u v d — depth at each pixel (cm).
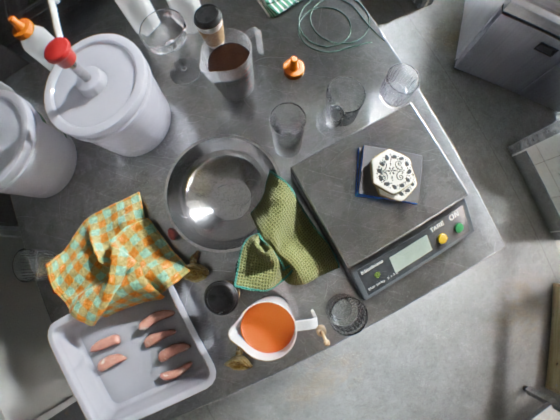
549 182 147.1
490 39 129.6
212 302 57.6
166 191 62.6
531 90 149.1
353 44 76.3
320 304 67.9
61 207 70.7
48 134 60.8
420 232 64.1
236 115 73.7
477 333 152.6
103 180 71.6
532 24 113.6
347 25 77.1
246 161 69.1
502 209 161.5
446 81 171.5
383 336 152.8
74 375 60.4
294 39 76.5
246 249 60.2
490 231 70.0
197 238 63.7
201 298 68.0
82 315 59.9
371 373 150.3
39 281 68.2
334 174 63.3
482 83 171.6
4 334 92.7
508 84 152.6
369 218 62.2
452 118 168.4
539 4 103.7
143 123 60.8
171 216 62.1
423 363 150.8
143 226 67.0
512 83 150.6
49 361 107.2
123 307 65.9
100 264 66.1
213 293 57.9
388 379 149.8
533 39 118.7
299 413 147.6
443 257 69.2
